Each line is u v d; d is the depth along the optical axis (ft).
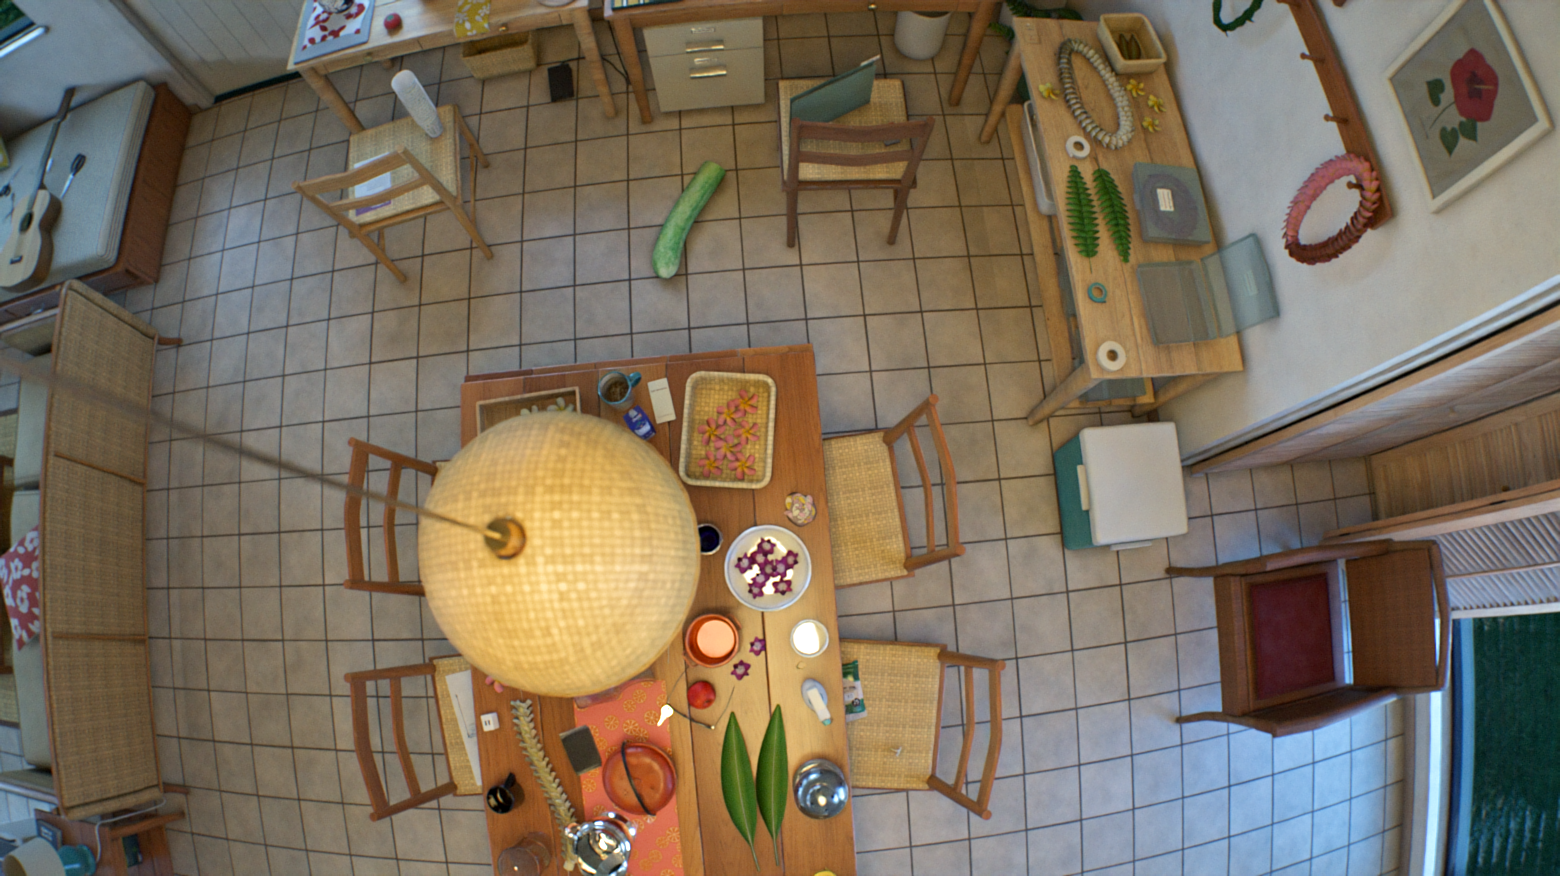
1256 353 7.256
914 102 10.535
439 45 8.446
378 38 8.032
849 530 8.111
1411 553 6.987
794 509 7.122
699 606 7.023
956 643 9.386
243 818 8.907
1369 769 9.022
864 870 8.935
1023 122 9.430
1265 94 6.323
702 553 6.902
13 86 8.255
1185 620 9.408
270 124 10.585
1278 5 5.743
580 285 10.090
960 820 9.032
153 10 8.307
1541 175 3.317
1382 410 6.444
